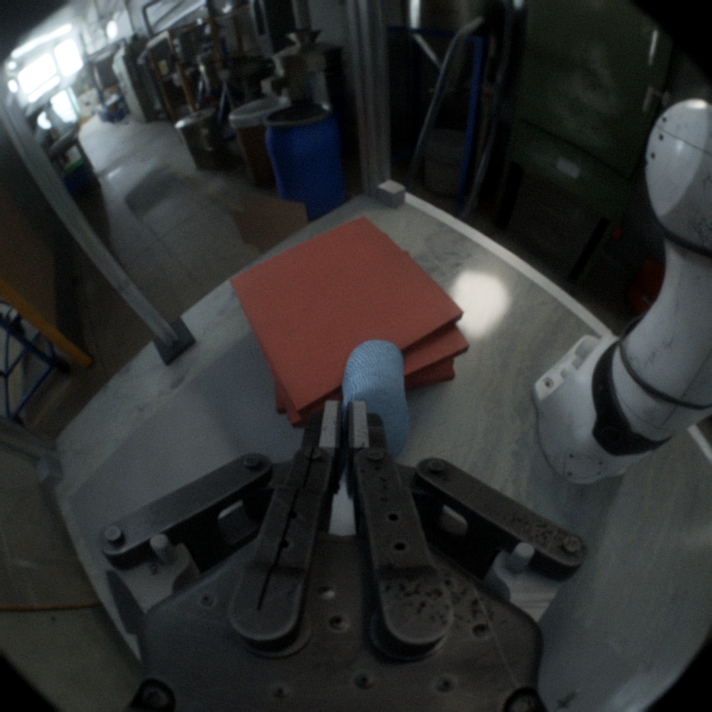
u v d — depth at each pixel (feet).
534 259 4.821
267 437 1.213
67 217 0.679
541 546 0.193
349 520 1.047
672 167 0.250
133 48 8.166
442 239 1.659
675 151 0.227
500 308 1.419
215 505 0.244
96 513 1.059
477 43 2.392
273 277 1.205
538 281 1.499
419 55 4.576
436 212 1.794
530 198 4.133
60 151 6.299
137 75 9.413
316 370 1.001
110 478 1.144
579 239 3.883
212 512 0.242
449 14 2.295
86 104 29.408
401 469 0.326
